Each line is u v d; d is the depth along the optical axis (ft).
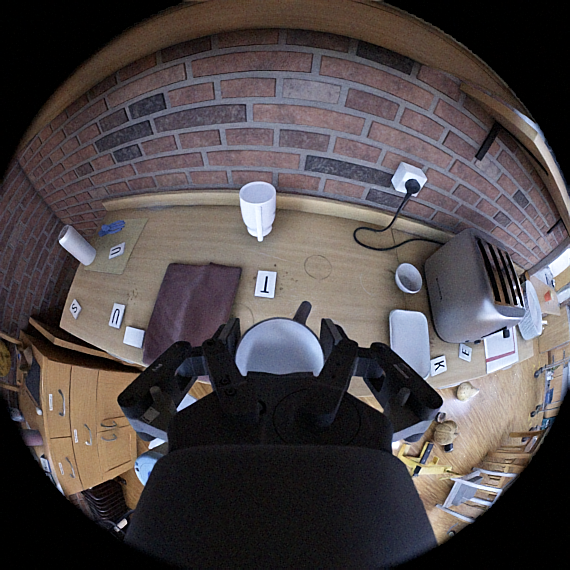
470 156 0.857
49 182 1.070
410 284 1.536
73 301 1.267
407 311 1.395
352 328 1.383
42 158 0.665
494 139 0.564
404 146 1.048
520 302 0.866
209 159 1.376
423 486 2.459
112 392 2.362
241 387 0.212
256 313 1.393
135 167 1.355
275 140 1.222
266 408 0.212
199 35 0.342
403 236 1.789
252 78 0.752
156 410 0.201
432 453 2.931
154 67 0.514
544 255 1.189
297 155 1.323
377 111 0.862
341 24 0.220
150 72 0.542
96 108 0.603
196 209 1.770
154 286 1.424
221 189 1.692
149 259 1.522
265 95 0.874
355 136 1.099
